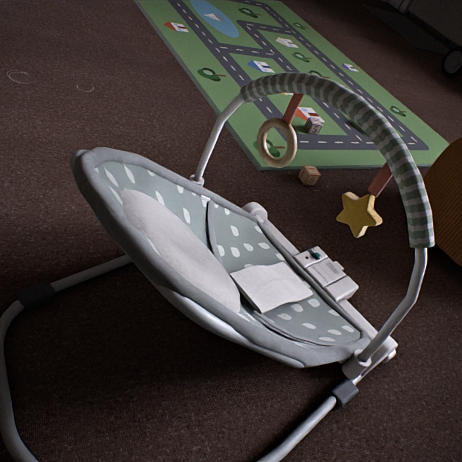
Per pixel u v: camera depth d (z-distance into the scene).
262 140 0.618
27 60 1.232
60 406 0.610
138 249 0.348
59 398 0.617
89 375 0.654
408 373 0.855
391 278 1.051
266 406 0.709
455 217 1.072
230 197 1.077
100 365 0.670
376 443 0.724
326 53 2.148
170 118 1.254
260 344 0.387
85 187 0.380
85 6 1.634
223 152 1.214
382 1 3.713
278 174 1.223
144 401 0.652
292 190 1.188
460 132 1.961
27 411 0.592
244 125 1.353
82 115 1.126
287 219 1.087
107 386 0.650
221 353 0.753
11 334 0.660
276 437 0.677
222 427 0.661
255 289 0.726
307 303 0.795
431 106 2.095
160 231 0.446
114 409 0.630
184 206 0.689
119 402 0.639
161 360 0.708
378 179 0.504
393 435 0.745
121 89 1.283
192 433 0.641
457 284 1.120
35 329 0.678
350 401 0.766
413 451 0.736
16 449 0.536
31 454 0.541
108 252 0.832
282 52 1.952
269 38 2.034
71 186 0.928
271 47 1.953
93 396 0.634
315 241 1.060
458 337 0.976
